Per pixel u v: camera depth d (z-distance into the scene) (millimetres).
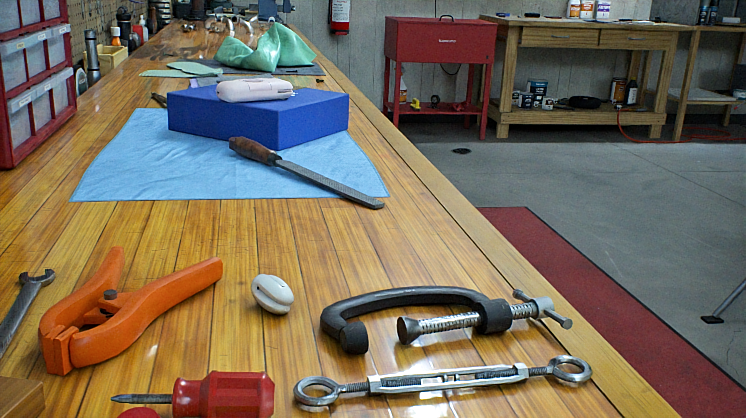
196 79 1586
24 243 652
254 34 2812
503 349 503
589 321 2511
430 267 639
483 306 515
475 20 5229
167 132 1104
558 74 5882
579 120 5400
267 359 477
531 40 5093
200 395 393
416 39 4912
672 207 3871
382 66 5586
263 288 536
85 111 1234
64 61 1162
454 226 747
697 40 5295
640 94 6020
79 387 436
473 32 4969
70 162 919
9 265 604
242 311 542
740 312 2647
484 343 510
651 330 2466
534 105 5501
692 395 2084
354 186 868
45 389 432
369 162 982
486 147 5055
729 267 3071
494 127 5749
